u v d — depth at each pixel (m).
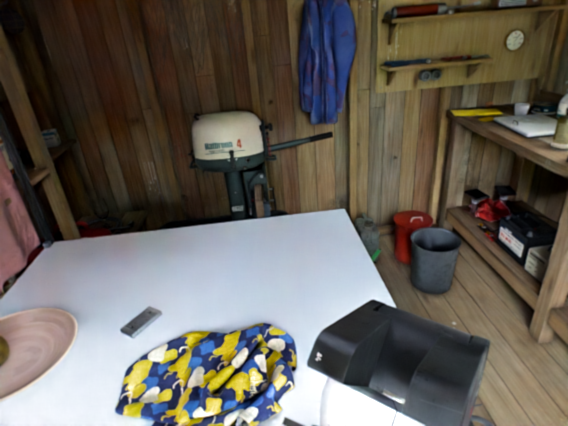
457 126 2.374
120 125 2.327
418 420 0.202
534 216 2.093
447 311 2.074
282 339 0.803
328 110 2.279
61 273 1.147
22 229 1.239
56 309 0.939
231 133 1.890
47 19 2.046
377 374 0.282
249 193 2.117
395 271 2.417
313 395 0.722
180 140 2.402
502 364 1.751
